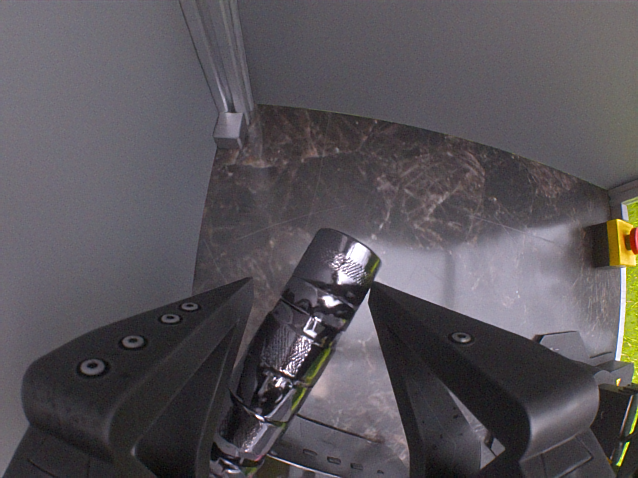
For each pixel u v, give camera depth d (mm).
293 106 303
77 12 62
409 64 215
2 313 54
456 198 301
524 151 309
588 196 328
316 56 221
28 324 66
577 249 308
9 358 54
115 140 116
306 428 225
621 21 85
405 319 73
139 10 100
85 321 103
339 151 299
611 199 332
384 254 283
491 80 208
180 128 191
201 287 263
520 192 312
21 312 63
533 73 180
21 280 64
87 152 96
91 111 92
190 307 64
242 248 273
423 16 161
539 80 185
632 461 95
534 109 226
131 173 137
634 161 232
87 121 91
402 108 282
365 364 262
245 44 209
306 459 170
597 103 177
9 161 54
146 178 155
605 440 141
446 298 280
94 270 111
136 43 109
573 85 172
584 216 320
